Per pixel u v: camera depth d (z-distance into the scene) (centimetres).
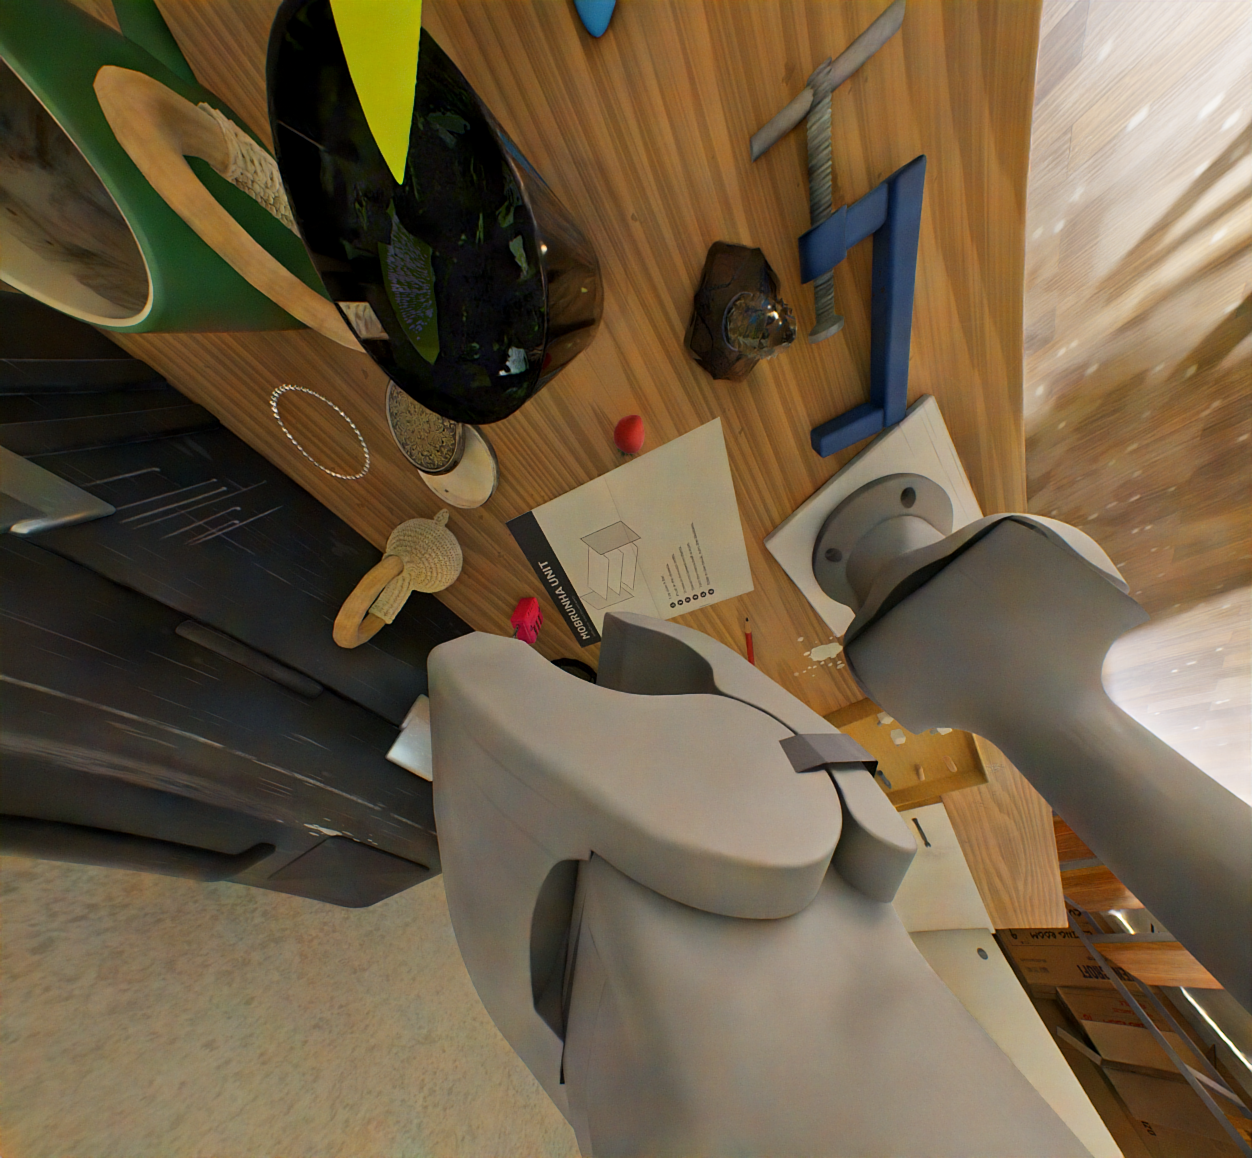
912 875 66.8
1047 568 17.0
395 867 28.9
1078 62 65.7
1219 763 167.3
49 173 18.1
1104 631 16.8
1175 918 14.6
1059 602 16.9
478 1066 45.2
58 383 22.2
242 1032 33.7
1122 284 79.9
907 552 23.3
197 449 25.7
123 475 22.6
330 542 29.7
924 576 23.7
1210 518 107.2
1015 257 20.9
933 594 20.6
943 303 21.9
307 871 29.4
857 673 24.0
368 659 28.2
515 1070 48.1
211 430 26.8
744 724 8.3
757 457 27.1
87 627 19.4
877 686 21.8
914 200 18.0
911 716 21.2
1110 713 16.3
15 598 18.5
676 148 18.8
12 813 23.2
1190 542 111.1
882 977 5.3
